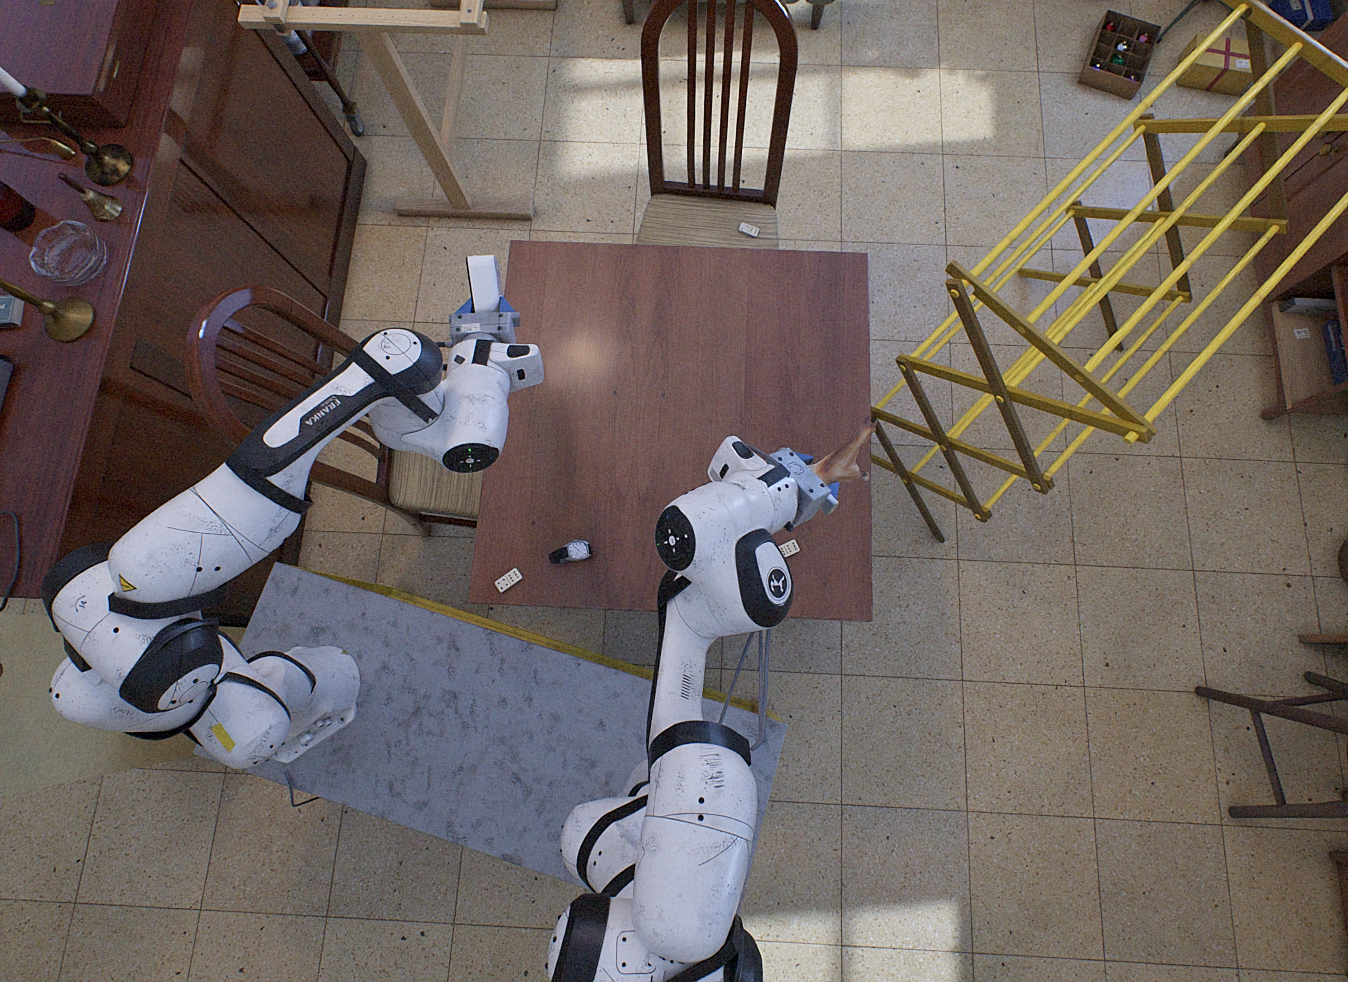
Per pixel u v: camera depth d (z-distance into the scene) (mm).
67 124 1452
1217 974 1917
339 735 1451
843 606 1417
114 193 1555
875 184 2467
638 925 700
